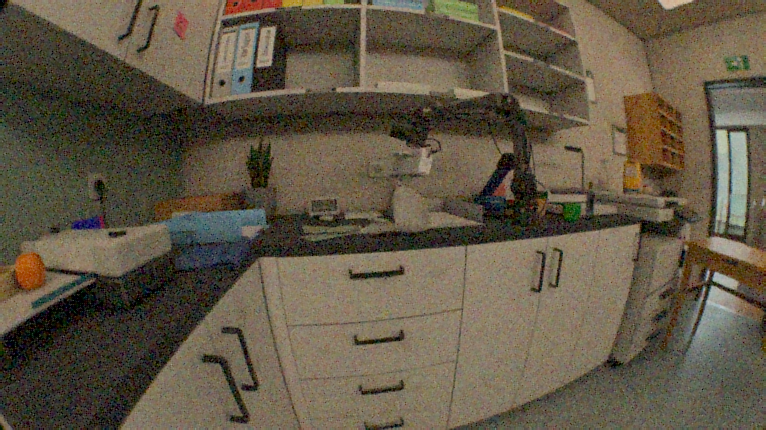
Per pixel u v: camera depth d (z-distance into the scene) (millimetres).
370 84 1185
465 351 779
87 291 198
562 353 904
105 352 136
